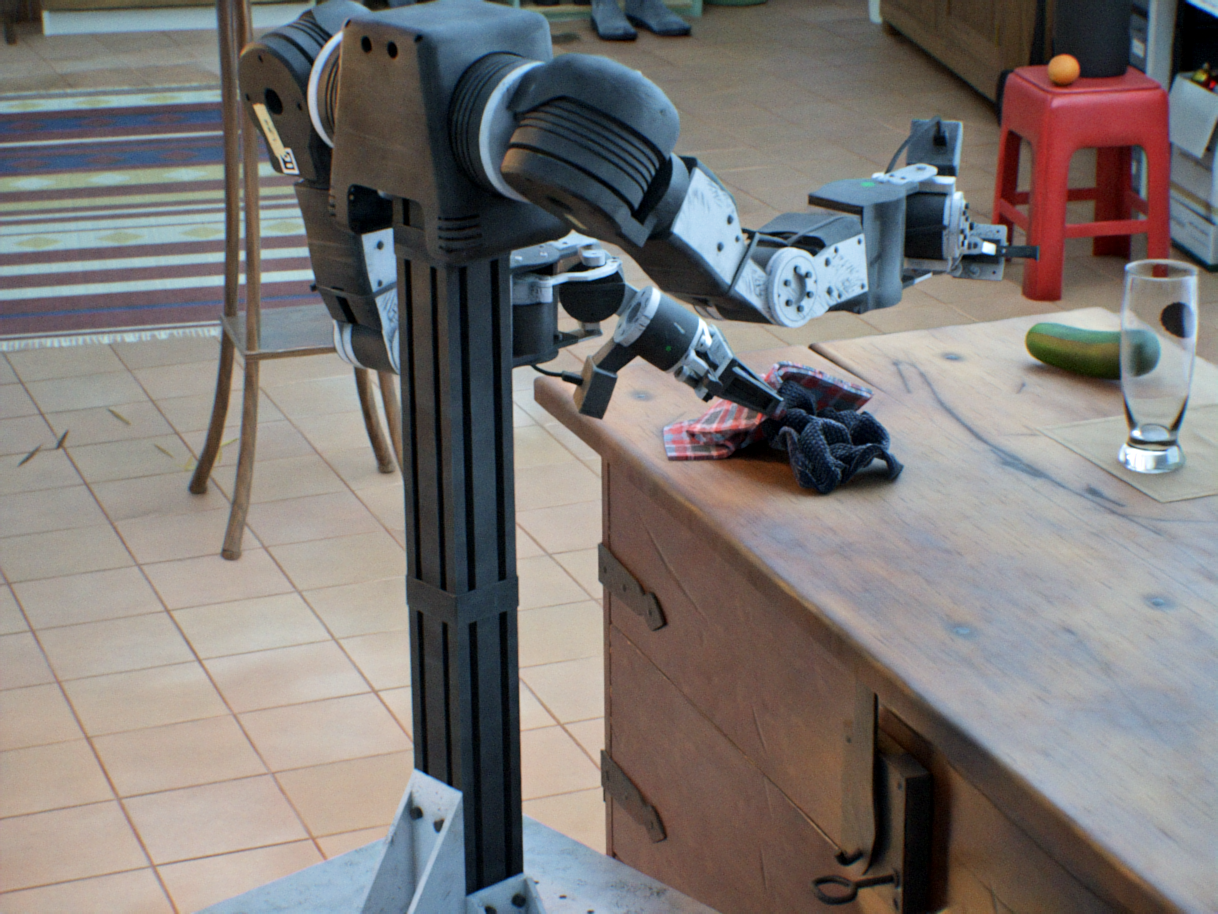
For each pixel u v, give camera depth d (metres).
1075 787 1.913
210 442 4.705
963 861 2.127
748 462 2.532
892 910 2.202
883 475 2.497
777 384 2.508
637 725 2.764
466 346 2.125
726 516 2.403
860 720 2.191
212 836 3.577
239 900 2.424
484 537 2.177
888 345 2.855
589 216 1.968
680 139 7.144
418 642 2.225
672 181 2.003
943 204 2.270
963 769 2.107
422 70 2.006
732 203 2.060
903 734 2.197
